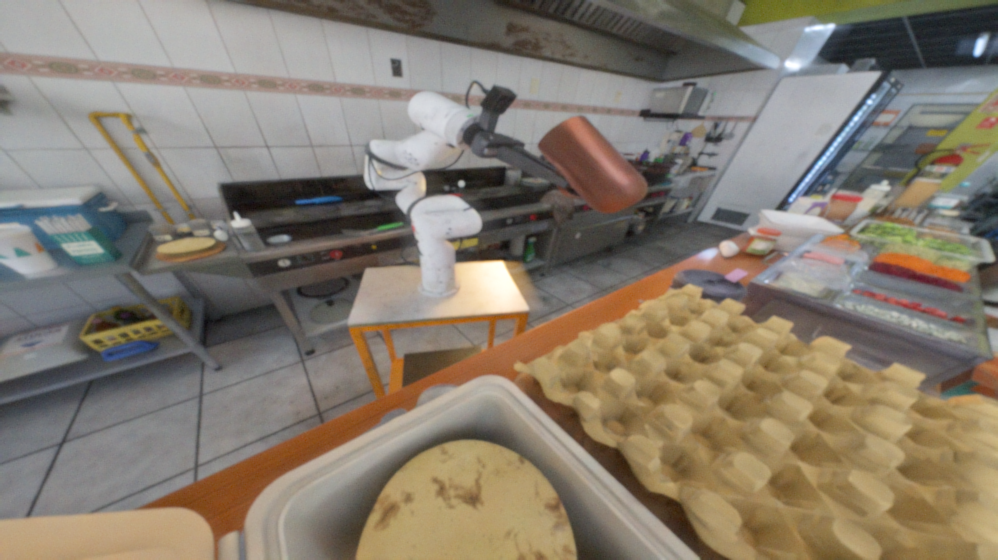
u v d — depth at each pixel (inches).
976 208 175.94
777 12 109.59
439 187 74.56
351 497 8.85
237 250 44.11
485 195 72.25
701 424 9.95
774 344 12.71
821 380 10.44
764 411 9.97
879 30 132.30
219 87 50.50
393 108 67.23
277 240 46.15
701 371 11.51
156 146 50.43
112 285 57.81
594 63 90.60
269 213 53.39
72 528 4.87
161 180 53.13
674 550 6.45
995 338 28.71
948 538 7.01
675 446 8.87
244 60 50.30
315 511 7.91
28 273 36.62
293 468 14.51
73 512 36.81
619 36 87.36
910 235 35.19
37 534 4.55
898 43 149.70
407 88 66.49
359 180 68.35
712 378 11.02
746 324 14.73
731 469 7.74
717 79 129.27
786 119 120.15
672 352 12.01
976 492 7.31
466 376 20.09
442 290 33.62
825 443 9.11
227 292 70.33
